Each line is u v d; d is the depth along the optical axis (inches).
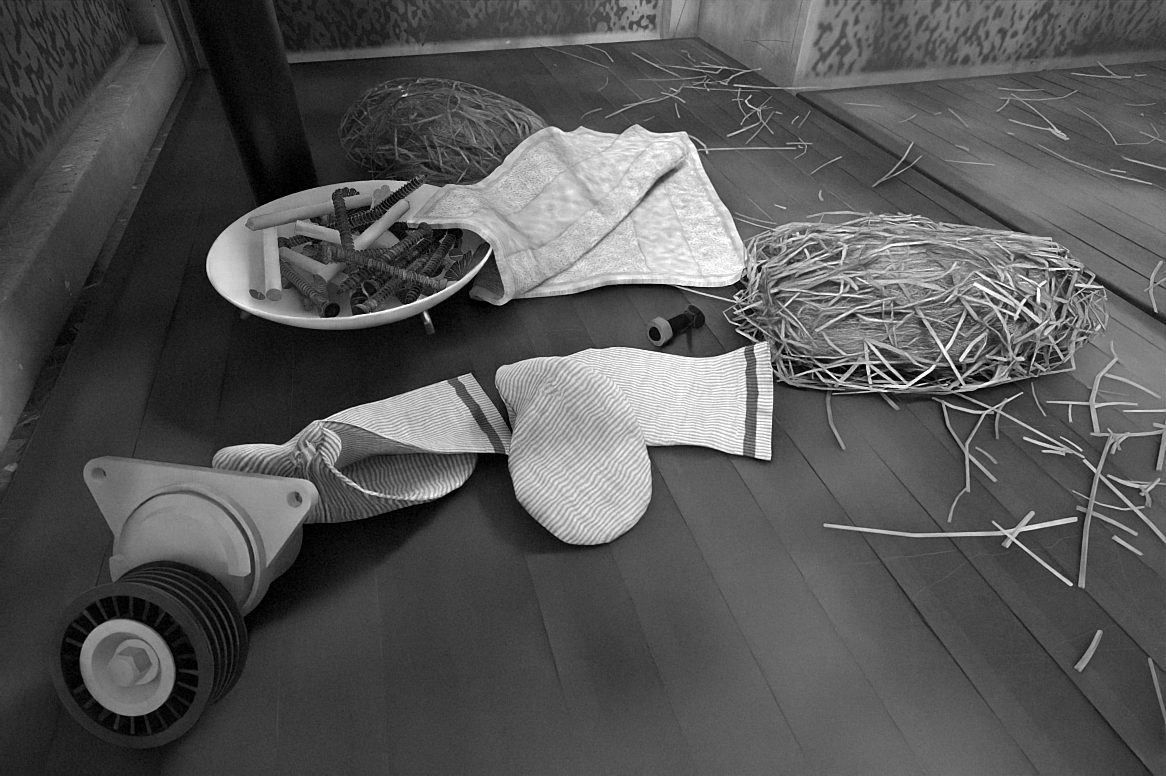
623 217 21.52
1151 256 20.79
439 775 9.40
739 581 11.78
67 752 9.56
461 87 25.76
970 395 15.63
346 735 9.79
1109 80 34.44
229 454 11.60
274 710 10.00
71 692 9.10
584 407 13.47
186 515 9.59
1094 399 15.36
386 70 34.16
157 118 28.21
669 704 10.19
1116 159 26.64
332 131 27.60
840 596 11.58
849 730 9.94
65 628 8.97
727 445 14.05
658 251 20.15
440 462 13.60
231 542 9.71
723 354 16.01
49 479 13.38
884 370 15.27
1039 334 15.37
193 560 9.65
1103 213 23.00
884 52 33.15
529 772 9.45
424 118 22.58
